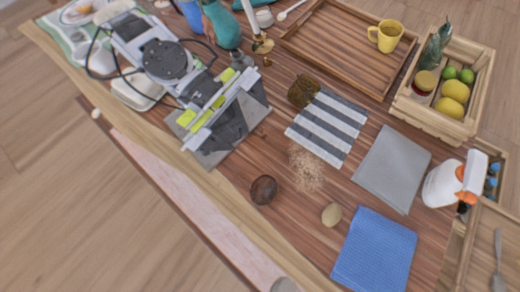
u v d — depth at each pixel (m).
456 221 1.011
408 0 2.175
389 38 0.782
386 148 0.661
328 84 0.792
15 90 1.564
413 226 0.561
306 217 0.569
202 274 1.036
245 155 0.653
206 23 0.618
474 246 0.547
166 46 0.382
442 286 0.580
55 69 1.674
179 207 0.821
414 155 0.639
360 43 0.889
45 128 1.413
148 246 1.089
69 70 0.808
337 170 0.634
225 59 0.847
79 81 0.782
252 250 0.752
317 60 0.806
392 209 0.582
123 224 1.137
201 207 0.821
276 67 0.829
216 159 0.631
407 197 0.593
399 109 0.706
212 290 1.004
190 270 1.042
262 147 0.667
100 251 1.069
